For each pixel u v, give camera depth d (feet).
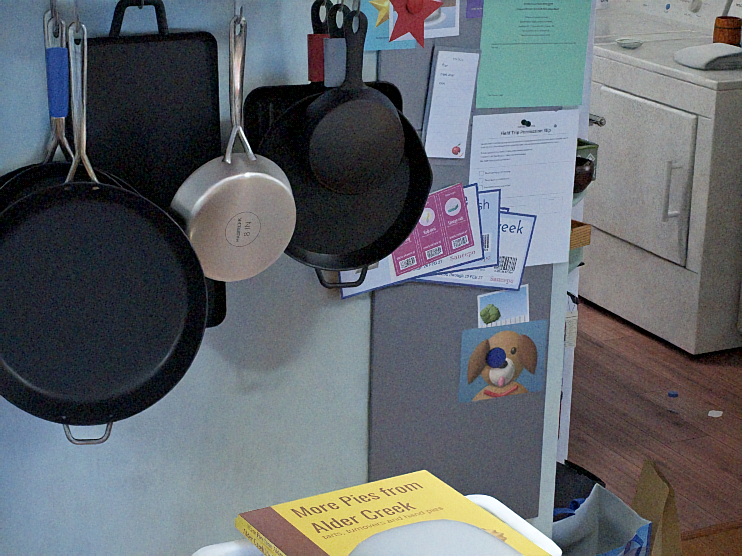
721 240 16.971
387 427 9.448
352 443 9.417
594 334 18.106
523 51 9.139
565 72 9.306
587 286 18.905
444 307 9.390
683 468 14.726
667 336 17.622
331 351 9.178
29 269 7.642
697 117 16.735
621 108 17.819
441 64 8.896
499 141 9.237
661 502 11.912
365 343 9.265
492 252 9.404
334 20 8.044
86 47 7.309
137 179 8.250
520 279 9.547
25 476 8.550
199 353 8.807
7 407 8.395
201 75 8.294
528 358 9.762
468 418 9.691
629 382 16.733
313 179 8.149
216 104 8.321
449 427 9.647
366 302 9.191
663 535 12.066
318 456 9.338
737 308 17.337
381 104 7.985
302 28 8.539
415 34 8.797
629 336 18.070
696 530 13.507
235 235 7.848
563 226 9.605
